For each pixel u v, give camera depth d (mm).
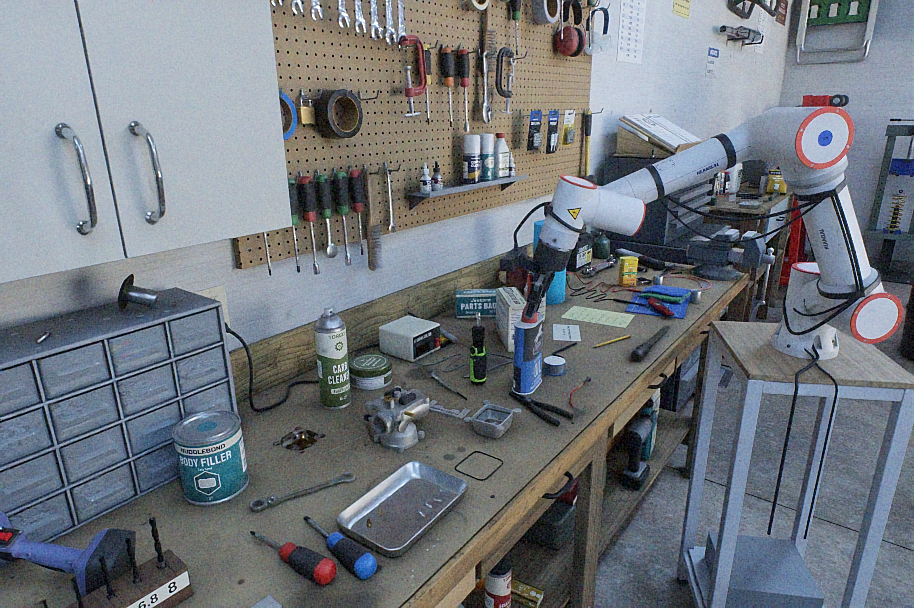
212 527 922
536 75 2061
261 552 868
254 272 1311
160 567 773
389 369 1386
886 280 5227
